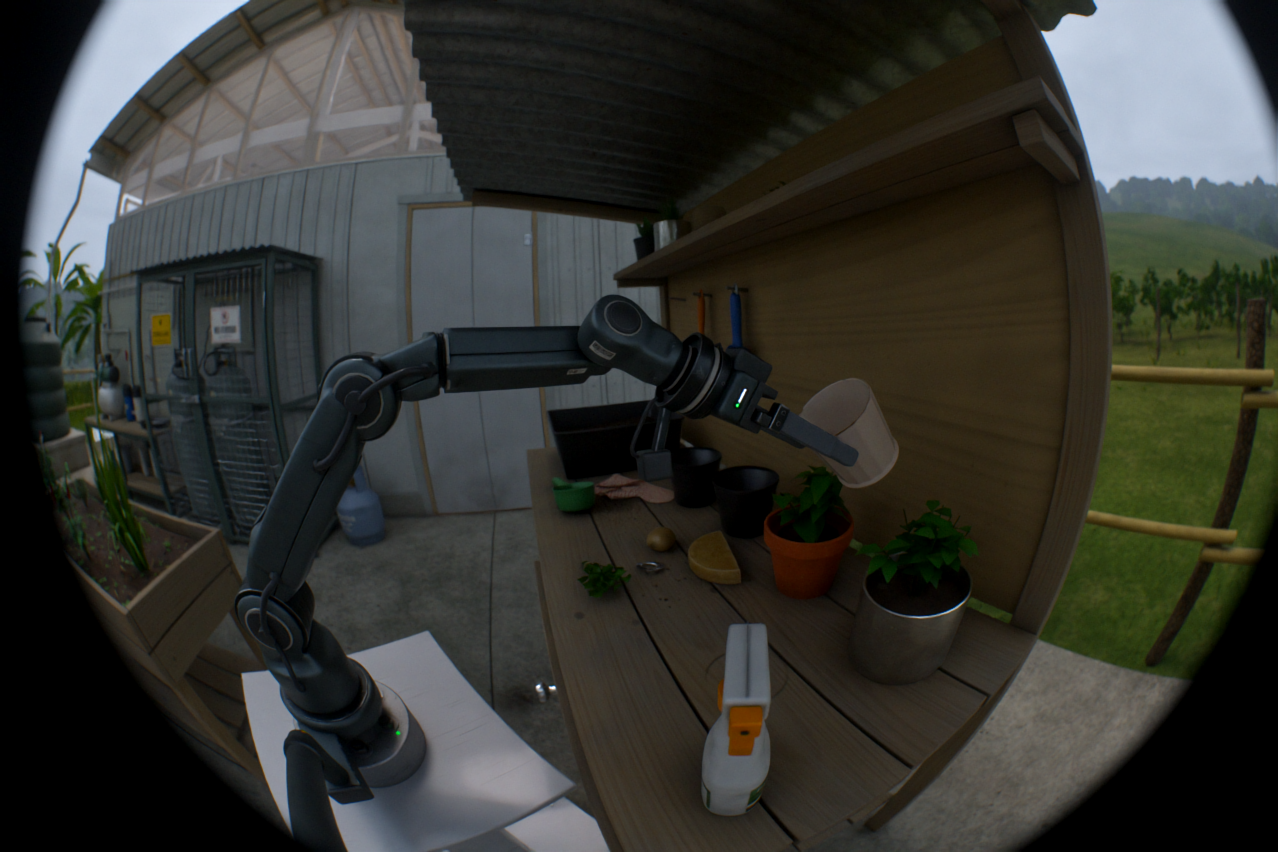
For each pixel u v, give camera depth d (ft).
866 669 0.924
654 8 1.434
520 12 1.433
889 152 1.065
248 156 9.252
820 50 1.559
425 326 7.543
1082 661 1.297
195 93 4.560
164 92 3.251
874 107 1.683
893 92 1.548
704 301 3.501
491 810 0.397
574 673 1.104
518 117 2.427
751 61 1.783
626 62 1.881
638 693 1.009
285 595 0.492
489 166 3.271
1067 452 0.850
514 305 8.237
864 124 1.770
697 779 0.596
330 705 0.421
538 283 8.408
